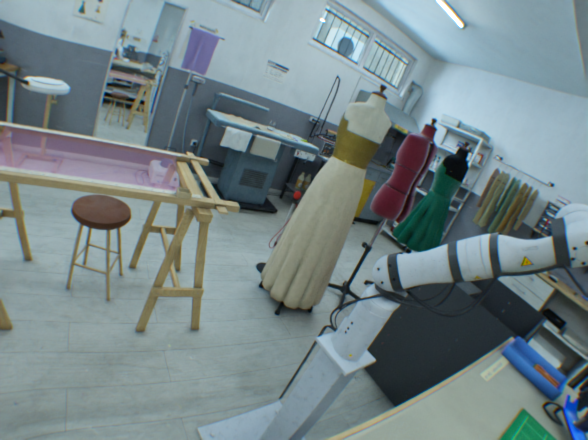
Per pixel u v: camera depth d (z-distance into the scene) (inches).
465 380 25.34
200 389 51.43
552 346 102.66
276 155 130.33
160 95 116.73
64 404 36.99
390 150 192.50
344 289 98.85
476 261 21.84
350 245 145.00
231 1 110.97
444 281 24.36
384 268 27.83
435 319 59.44
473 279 22.83
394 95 173.53
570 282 104.57
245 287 85.37
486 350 49.66
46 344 43.83
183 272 80.13
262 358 64.44
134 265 72.63
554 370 30.28
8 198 71.46
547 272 109.87
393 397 64.39
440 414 20.41
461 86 156.97
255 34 121.06
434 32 130.65
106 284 58.04
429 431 18.55
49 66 88.85
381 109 65.83
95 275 64.63
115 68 101.86
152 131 122.85
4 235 59.56
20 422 32.38
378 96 64.78
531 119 123.73
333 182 69.15
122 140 117.90
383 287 28.11
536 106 121.42
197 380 52.93
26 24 79.06
